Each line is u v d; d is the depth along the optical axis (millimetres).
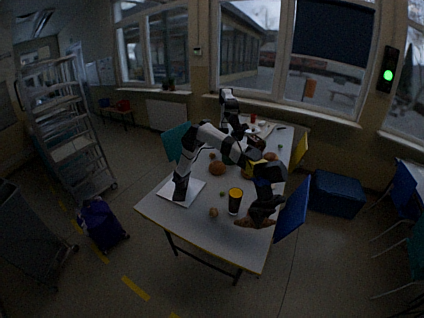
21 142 1926
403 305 506
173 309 863
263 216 519
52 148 1060
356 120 1540
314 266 1103
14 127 1733
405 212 930
